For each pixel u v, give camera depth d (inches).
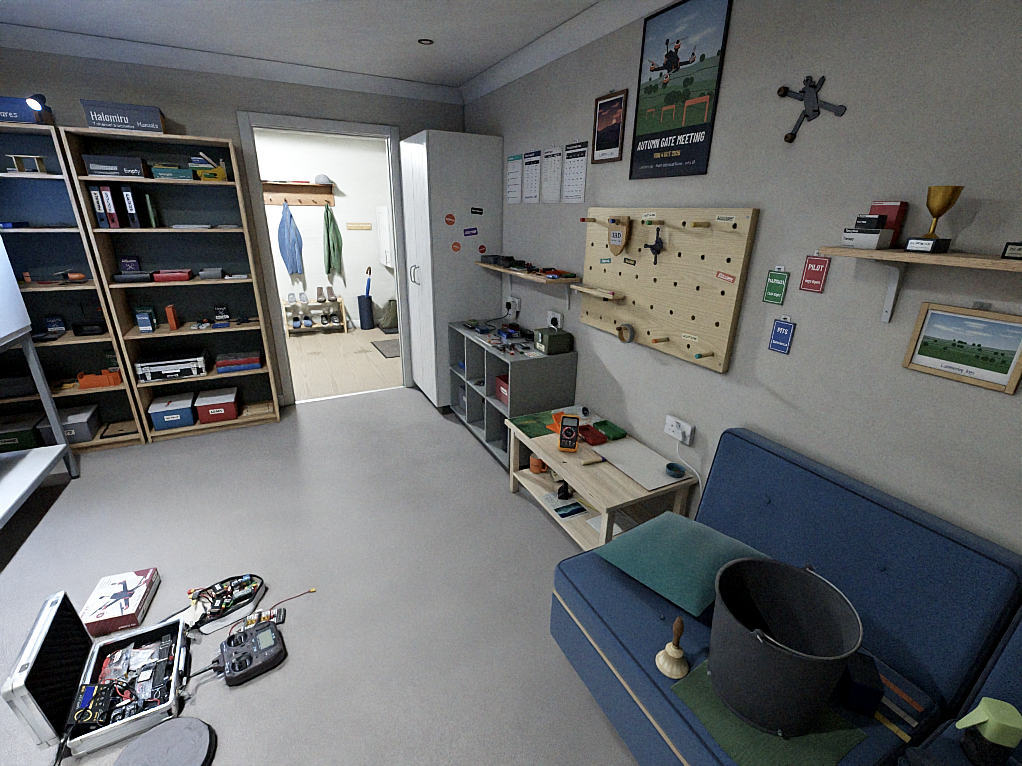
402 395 157.66
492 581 79.32
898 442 52.26
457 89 138.42
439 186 120.46
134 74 107.83
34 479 89.50
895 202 47.75
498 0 80.13
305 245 223.11
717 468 68.55
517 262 117.16
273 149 205.08
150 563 81.43
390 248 216.90
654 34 74.17
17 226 100.98
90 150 108.34
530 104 109.86
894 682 45.46
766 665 38.11
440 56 110.14
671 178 75.63
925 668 46.90
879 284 51.72
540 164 109.58
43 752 52.96
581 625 56.74
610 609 53.24
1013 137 40.91
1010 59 40.38
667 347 79.75
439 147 117.37
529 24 90.12
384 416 141.41
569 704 59.69
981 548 43.97
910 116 47.13
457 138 118.66
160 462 113.37
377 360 193.32
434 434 130.81
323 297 224.66
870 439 54.80
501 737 55.75
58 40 99.99
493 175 126.03
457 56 109.87
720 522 68.04
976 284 44.51
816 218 56.64
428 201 120.51
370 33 96.56
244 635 66.09
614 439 91.27
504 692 61.01
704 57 66.82
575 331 106.70
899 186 48.80
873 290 52.32
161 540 87.07
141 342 124.82
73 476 105.37
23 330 92.29
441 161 118.69
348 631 69.29
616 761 53.55
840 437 57.82
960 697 45.27
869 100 50.05
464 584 78.54
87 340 109.62
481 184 125.32
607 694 53.38
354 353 201.93
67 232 111.08
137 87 108.77
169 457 115.70
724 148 66.35
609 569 59.24
